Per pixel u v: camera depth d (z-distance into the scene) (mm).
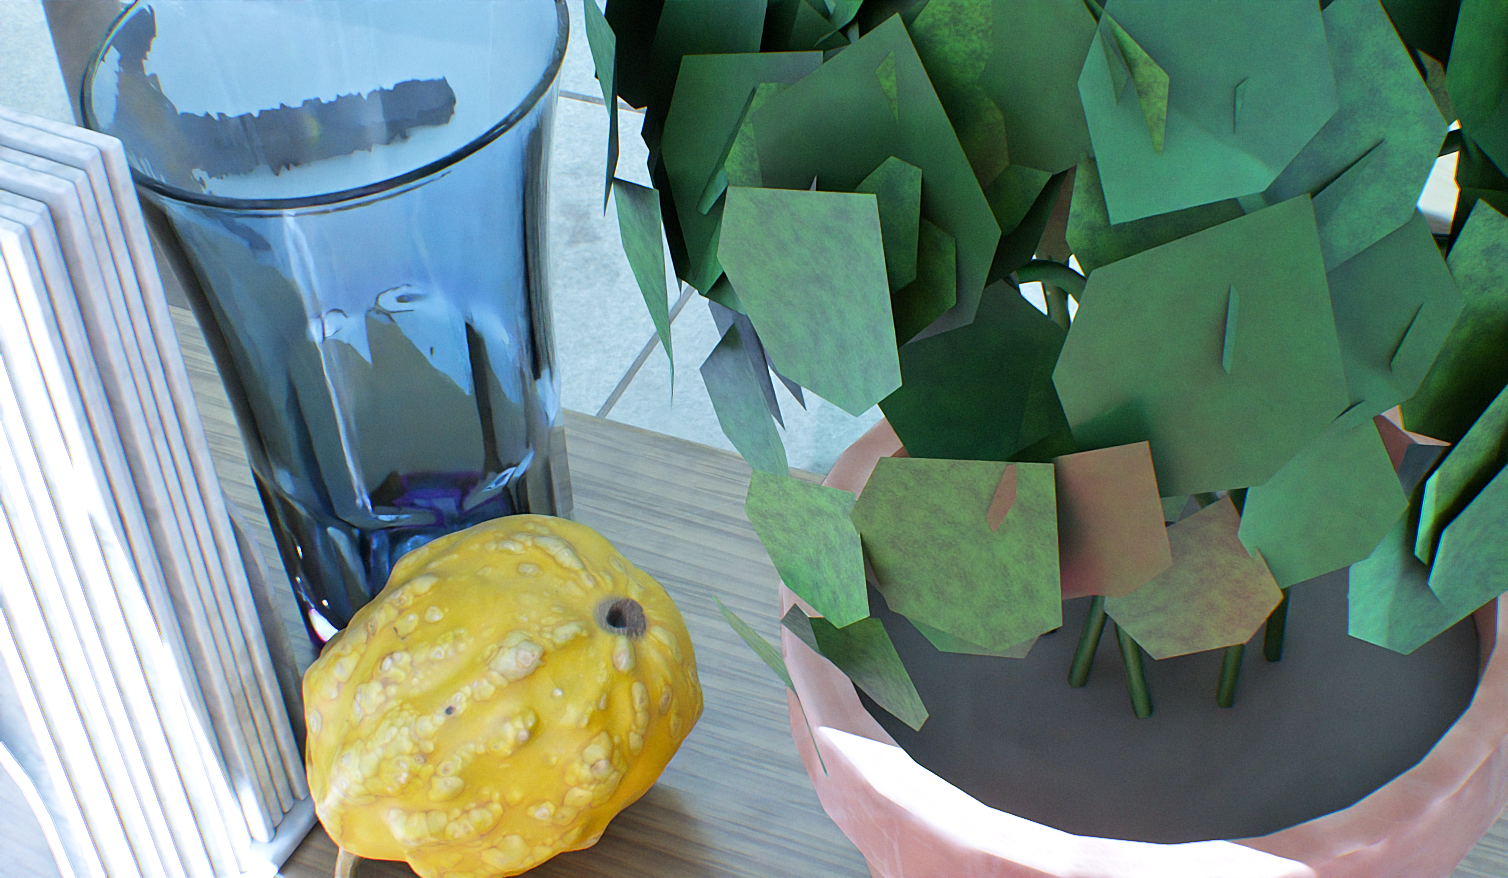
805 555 355
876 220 305
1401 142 305
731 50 338
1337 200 307
